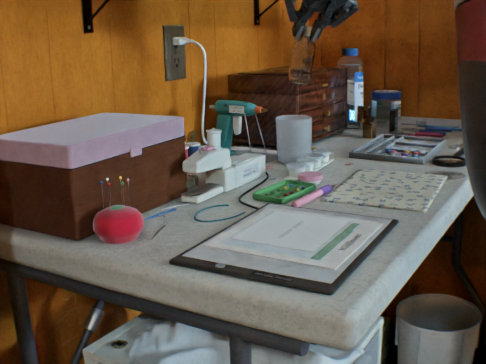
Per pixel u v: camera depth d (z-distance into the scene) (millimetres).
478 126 403
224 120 1232
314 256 691
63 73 1028
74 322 1112
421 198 922
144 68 1208
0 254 829
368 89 1776
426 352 1479
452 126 1528
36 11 961
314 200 935
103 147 805
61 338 1087
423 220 826
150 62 1221
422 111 1707
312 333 588
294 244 730
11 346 988
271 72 1326
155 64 1236
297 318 594
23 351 880
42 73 988
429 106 1693
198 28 1348
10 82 935
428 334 1463
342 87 1437
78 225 780
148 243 771
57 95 1022
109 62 1121
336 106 1420
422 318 1661
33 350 887
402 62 1704
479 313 1536
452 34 1613
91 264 733
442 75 1654
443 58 1641
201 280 658
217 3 1400
